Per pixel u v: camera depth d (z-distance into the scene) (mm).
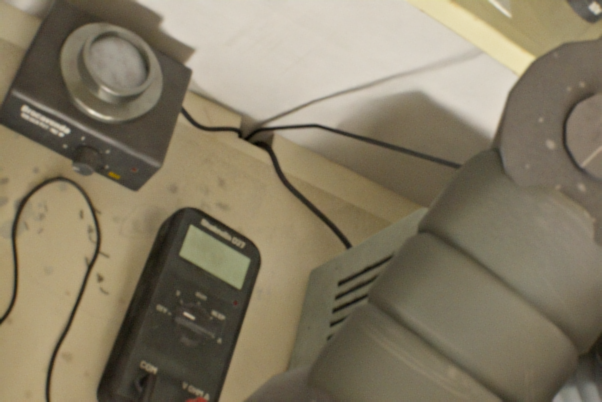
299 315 688
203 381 573
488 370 56
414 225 591
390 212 799
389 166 777
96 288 590
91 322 577
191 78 698
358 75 670
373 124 724
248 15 624
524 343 57
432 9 392
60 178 602
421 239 61
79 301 574
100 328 579
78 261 589
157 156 596
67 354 556
